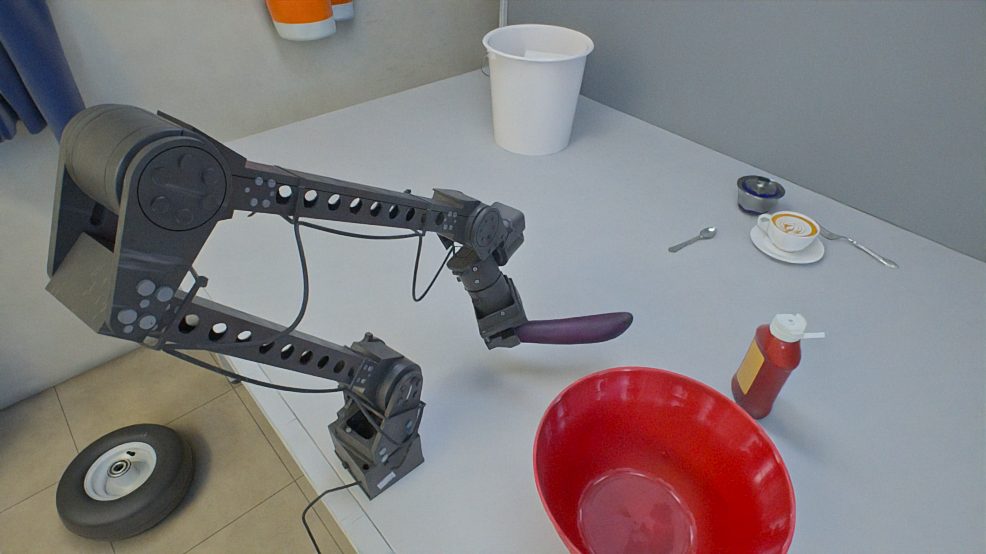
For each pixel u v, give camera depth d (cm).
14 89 126.3
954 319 100.5
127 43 147.6
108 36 144.0
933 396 86.7
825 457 77.9
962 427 82.4
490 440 78.5
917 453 78.7
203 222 34.4
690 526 69.1
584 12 161.7
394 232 116.5
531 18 178.2
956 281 109.0
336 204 50.9
